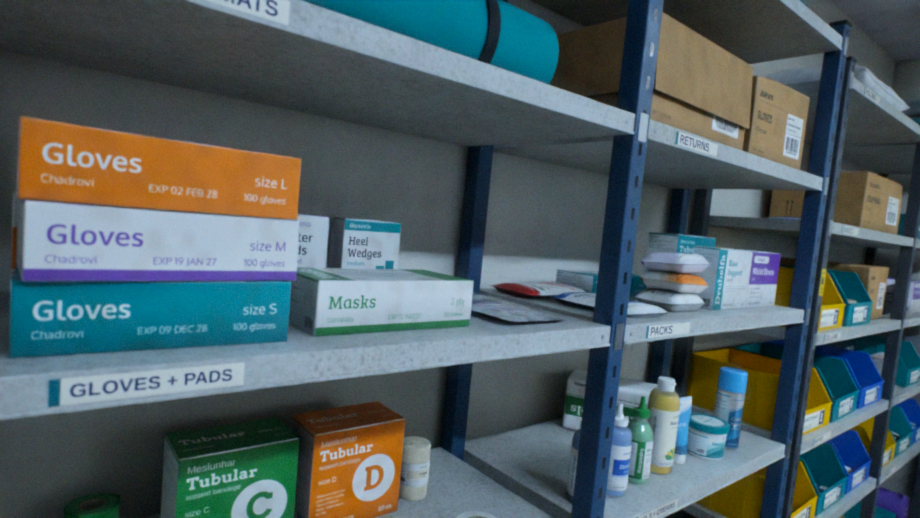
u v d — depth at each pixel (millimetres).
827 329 1665
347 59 585
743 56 1474
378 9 625
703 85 1052
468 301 765
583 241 1480
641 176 887
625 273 889
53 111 740
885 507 2763
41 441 774
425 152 1126
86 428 807
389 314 685
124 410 835
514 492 1100
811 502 1754
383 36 571
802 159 2342
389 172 1078
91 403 445
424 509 955
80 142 458
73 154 456
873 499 2177
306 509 844
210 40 561
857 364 2205
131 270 491
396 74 629
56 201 453
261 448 778
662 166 1210
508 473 1123
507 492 1043
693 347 1932
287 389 997
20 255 466
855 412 1938
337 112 910
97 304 483
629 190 871
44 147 443
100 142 467
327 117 985
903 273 2122
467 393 1206
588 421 915
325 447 842
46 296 460
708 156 1013
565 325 853
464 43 710
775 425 1458
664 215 1716
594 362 909
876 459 2173
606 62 1007
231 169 537
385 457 914
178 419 885
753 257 1321
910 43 2719
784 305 1638
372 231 914
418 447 977
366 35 559
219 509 752
